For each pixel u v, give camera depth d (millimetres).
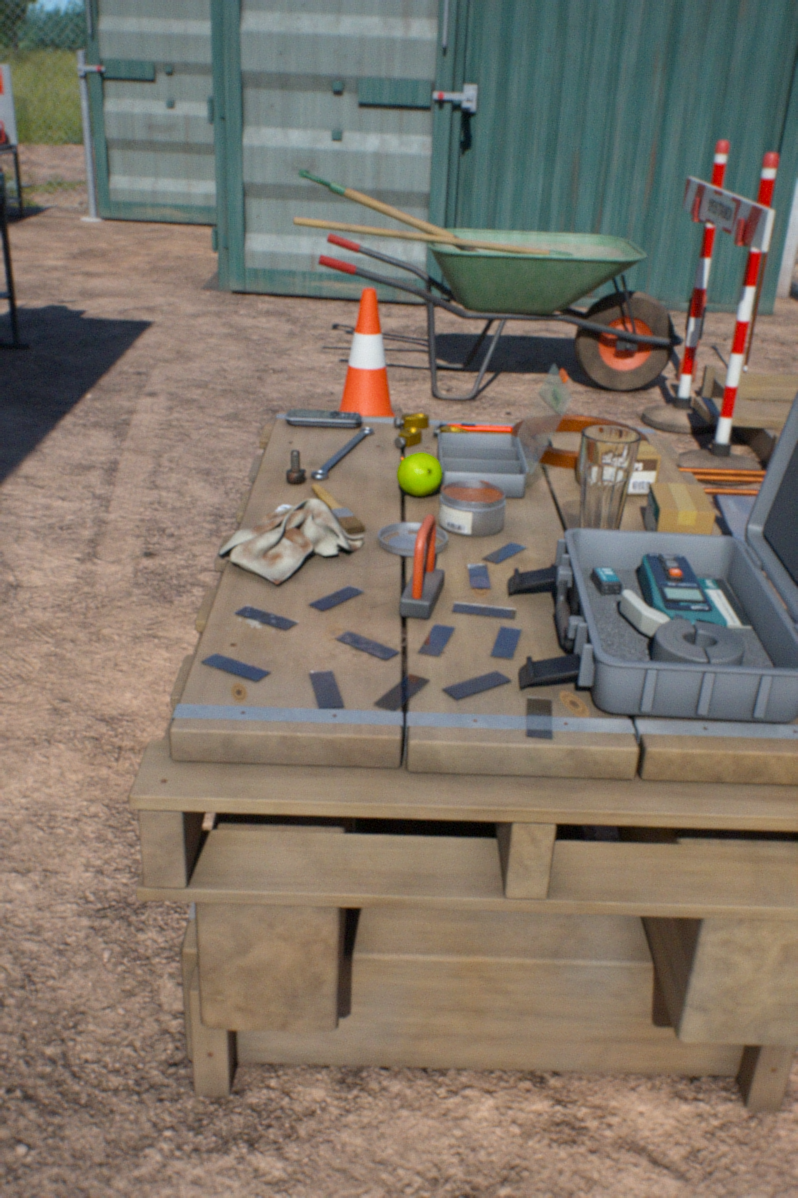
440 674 1211
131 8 7496
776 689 1118
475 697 1170
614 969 1335
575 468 1845
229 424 3814
